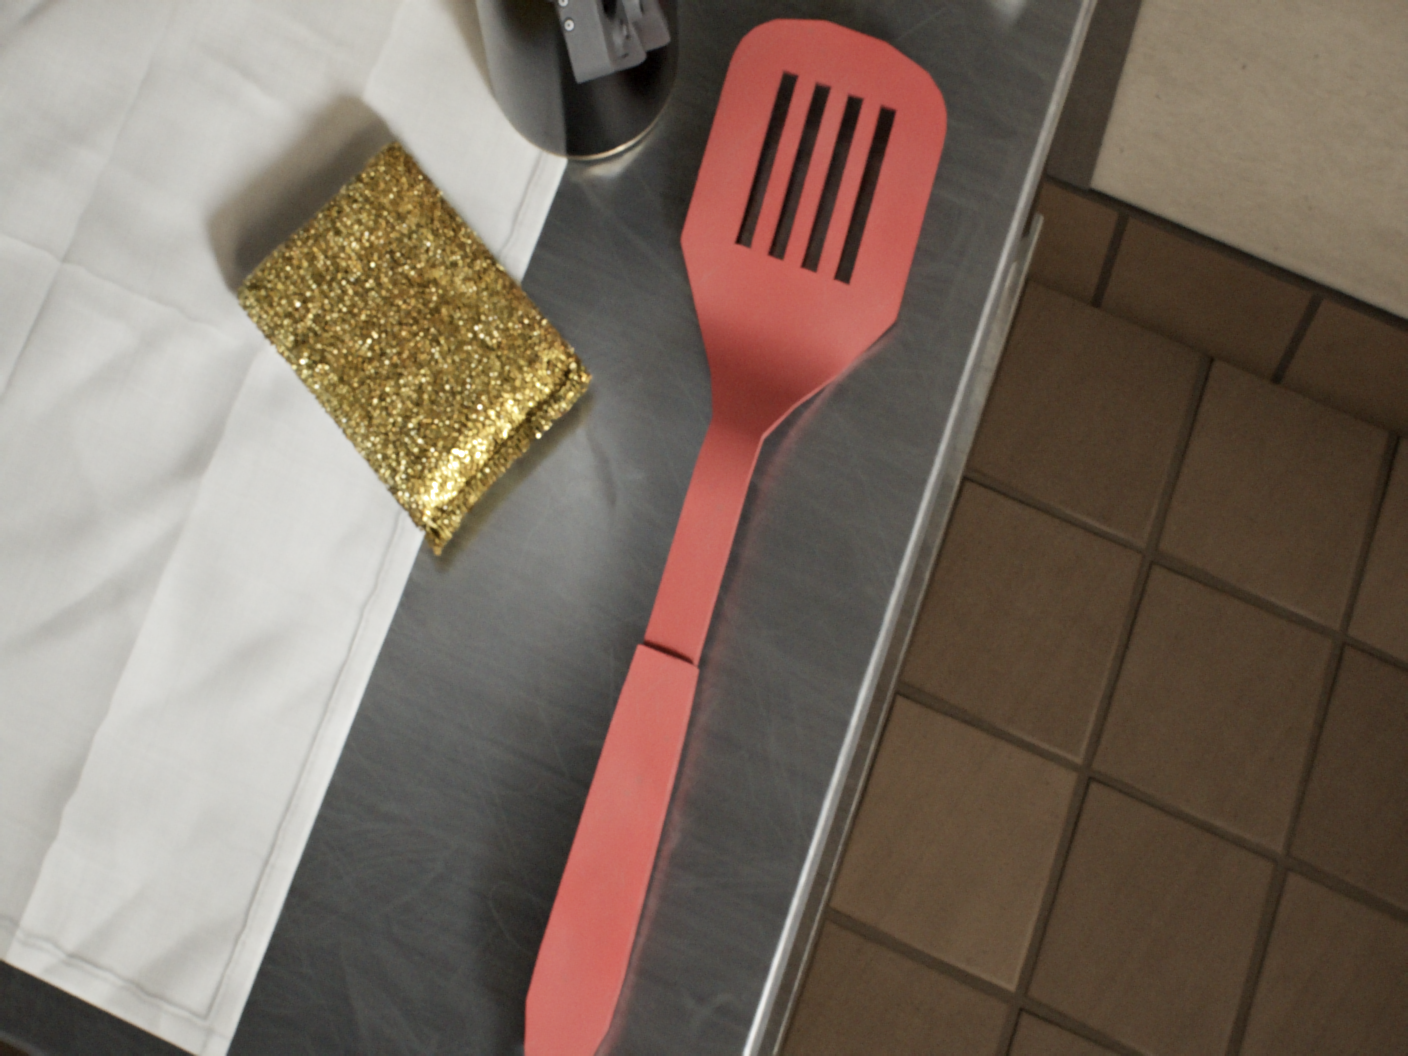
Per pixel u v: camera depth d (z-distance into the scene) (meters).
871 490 0.844
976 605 1.772
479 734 0.819
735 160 0.866
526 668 0.826
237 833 0.808
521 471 0.847
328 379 0.835
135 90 0.890
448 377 0.834
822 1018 1.686
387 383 0.834
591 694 0.823
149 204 0.877
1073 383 1.823
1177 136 1.600
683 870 0.805
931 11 0.899
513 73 0.838
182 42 0.895
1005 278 0.888
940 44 0.895
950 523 1.791
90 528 0.841
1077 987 1.690
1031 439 1.810
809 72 0.868
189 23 0.898
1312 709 1.747
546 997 0.775
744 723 0.819
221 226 0.874
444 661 0.827
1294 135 1.540
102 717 0.820
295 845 0.807
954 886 1.712
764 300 0.859
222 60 0.893
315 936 0.800
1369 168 1.535
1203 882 1.711
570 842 0.808
